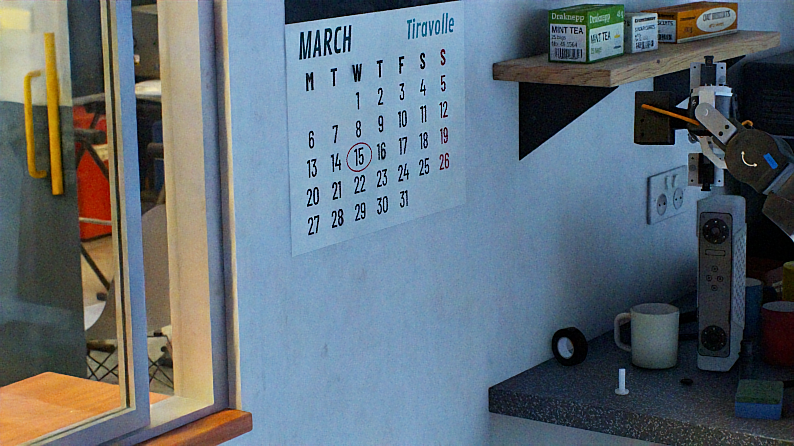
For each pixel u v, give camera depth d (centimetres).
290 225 231.7
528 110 275.6
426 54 253.6
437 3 254.6
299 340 235.7
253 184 224.6
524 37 275.9
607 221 304.7
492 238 273.9
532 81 265.4
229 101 219.4
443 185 260.6
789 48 363.1
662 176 318.5
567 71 261.7
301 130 231.3
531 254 284.3
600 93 268.0
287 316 233.1
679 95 311.4
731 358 282.4
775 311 283.7
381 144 246.6
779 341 284.3
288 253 231.9
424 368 261.6
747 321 301.2
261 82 223.9
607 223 304.8
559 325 294.2
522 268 282.4
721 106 219.4
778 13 356.7
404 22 248.3
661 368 284.8
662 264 324.1
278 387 233.0
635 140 226.9
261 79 223.9
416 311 258.3
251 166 223.9
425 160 256.0
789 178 214.2
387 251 250.7
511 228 278.3
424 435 263.4
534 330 287.5
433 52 255.0
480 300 272.8
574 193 294.1
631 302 315.2
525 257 282.8
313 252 236.4
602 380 279.7
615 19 272.0
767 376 280.2
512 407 275.1
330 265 239.8
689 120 220.6
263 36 223.4
